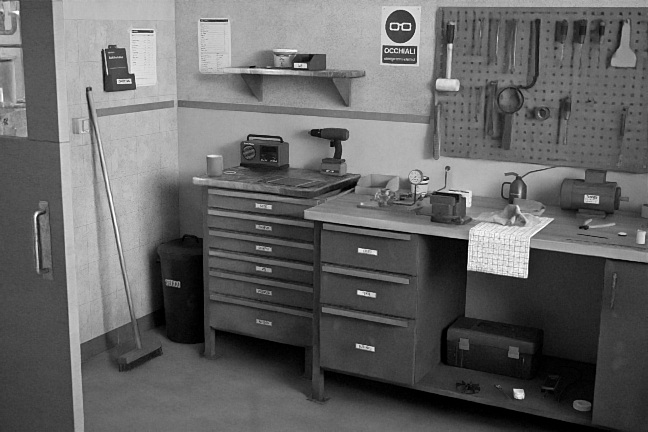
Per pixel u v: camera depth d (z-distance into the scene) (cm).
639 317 326.4
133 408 392.9
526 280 415.9
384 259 371.3
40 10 247.4
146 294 485.8
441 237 387.4
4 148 264.4
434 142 419.0
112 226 454.4
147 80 466.2
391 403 401.6
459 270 415.7
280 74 431.9
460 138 416.2
